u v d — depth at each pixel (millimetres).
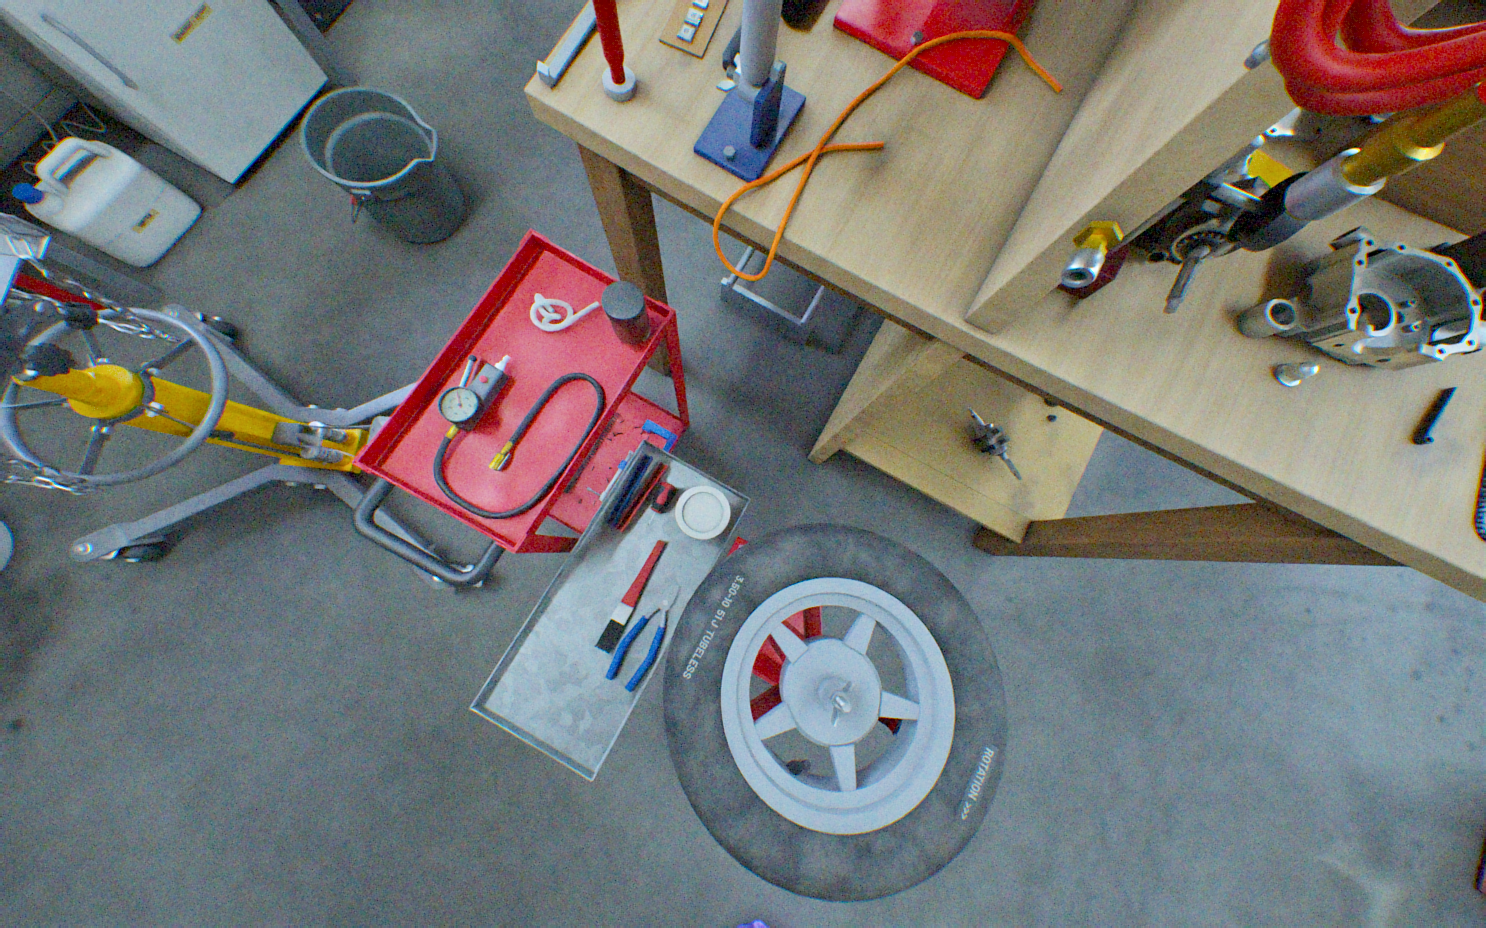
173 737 1272
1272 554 754
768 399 1510
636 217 822
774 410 1504
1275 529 727
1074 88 662
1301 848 1349
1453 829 1377
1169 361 596
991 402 1306
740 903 1258
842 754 573
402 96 1638
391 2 1698
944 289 602
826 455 1343
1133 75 510
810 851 532
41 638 1301
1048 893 1298
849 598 602
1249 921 1312
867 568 589
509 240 1566
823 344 1553
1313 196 256
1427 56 212
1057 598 1437
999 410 1303
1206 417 585
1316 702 1419
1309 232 636
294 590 1344
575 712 764
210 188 1545
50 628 1306
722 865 1270
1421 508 575
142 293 1439
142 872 1220
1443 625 1476
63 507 1360
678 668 562
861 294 629
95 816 1237
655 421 1340
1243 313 605
